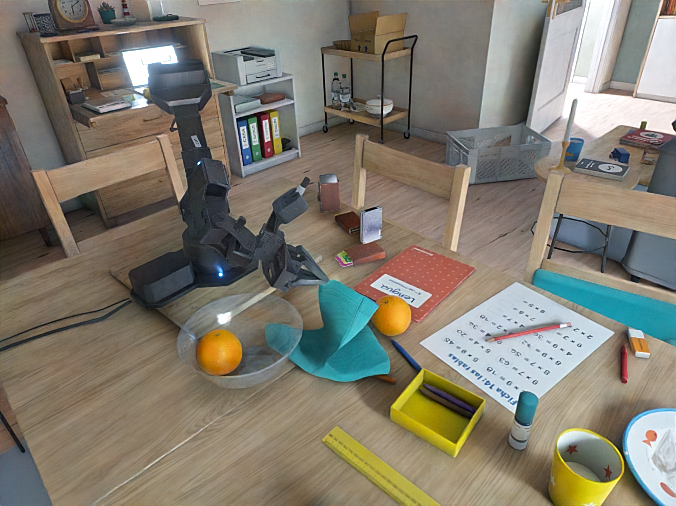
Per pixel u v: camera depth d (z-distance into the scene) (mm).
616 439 683
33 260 2602
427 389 766
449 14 3446
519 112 3999
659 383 766
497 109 3726
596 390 759
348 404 754
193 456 686
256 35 3586
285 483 645
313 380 800
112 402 778
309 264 752
